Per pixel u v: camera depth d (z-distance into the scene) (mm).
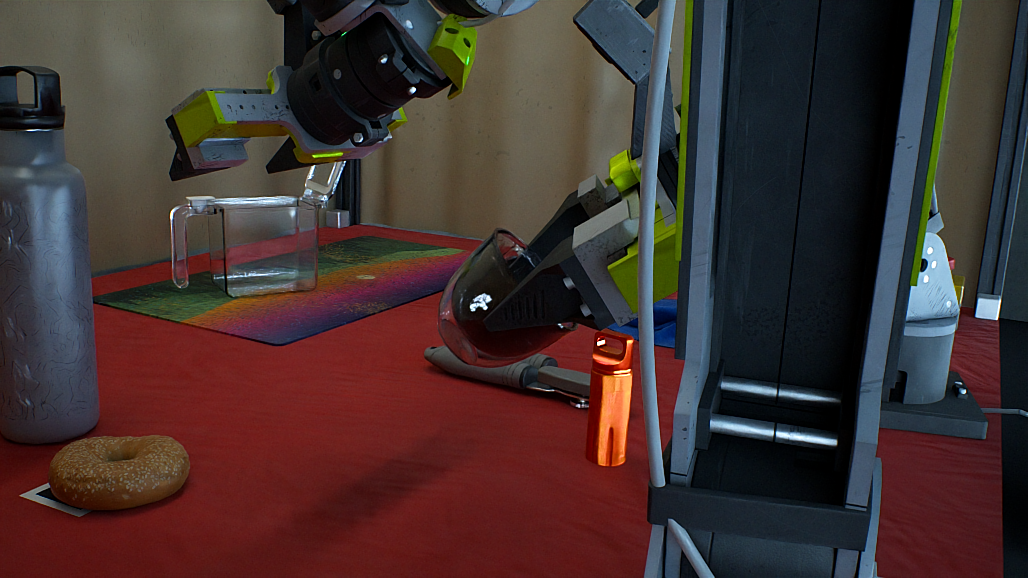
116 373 842
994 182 1159
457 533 586
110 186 1216
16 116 636
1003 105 1171
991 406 853
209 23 1325
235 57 1366
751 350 320
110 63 1186
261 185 1446
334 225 1588
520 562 555
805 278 304
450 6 601
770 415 328
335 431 736
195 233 1369
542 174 1490
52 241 654
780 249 302
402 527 590
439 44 561
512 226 1515
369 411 781
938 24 233
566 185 1482
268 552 553
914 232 256
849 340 307
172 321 1008
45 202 646
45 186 645
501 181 1505
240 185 1413
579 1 1412
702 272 282
